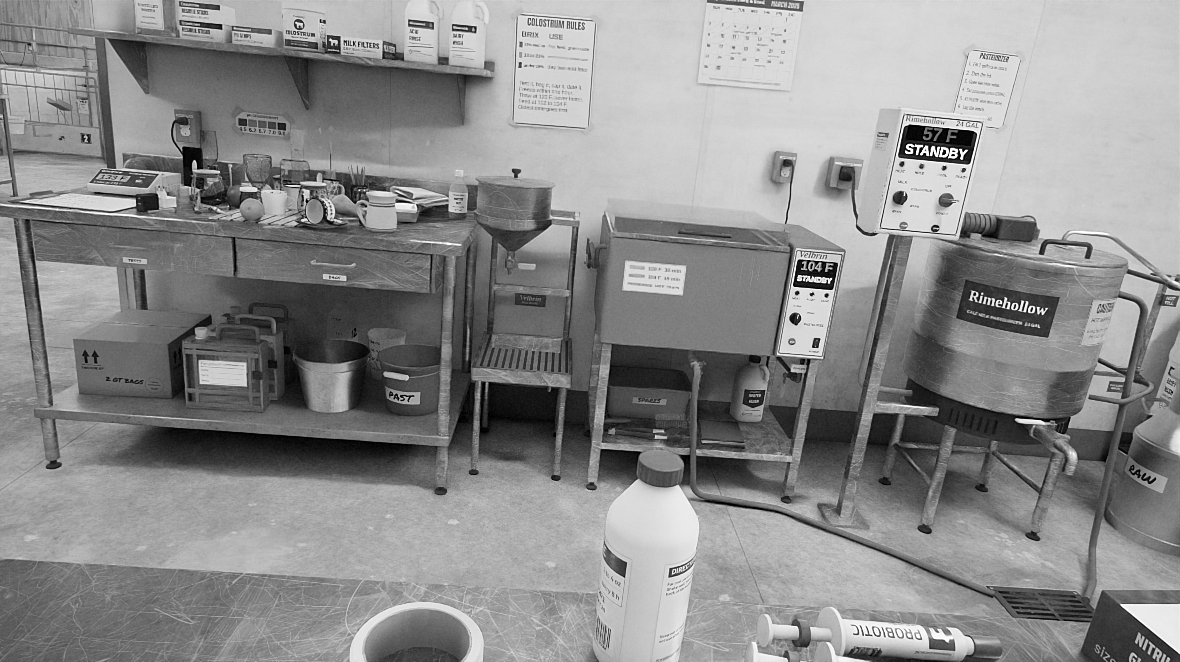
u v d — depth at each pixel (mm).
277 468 2581
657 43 2746
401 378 2474
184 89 2732
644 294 2427
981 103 2848
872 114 2850
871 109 2844
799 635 606
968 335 2382
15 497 2265
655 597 550
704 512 2575
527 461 2808
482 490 2572
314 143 2806
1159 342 3176
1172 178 2967
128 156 2771
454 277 2306
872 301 3075
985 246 2341
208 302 2973
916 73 2811
